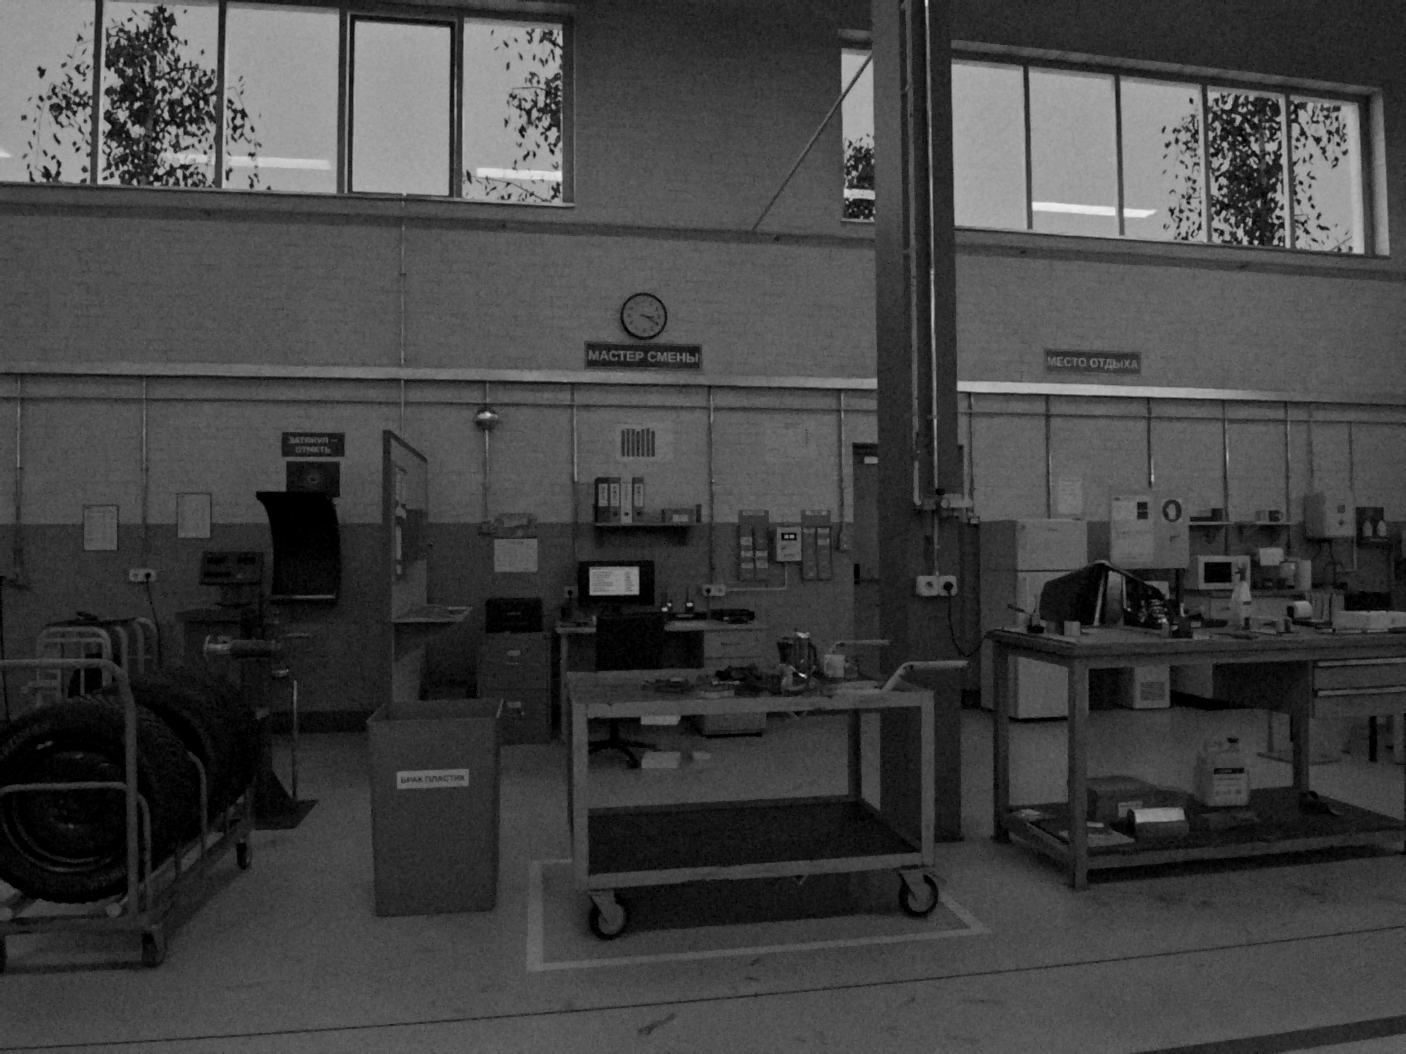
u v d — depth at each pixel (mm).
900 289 4157
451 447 6818
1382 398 8107
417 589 6216
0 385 6308
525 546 6894
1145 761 5593
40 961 2905
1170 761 5582
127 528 6436
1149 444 7772
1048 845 3709
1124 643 3565
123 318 6450
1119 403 7730
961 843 4101
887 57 4283
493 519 6862
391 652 5104
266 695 4521
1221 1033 2451
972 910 3340
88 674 5770
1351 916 3202
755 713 6434
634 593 6820
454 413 6825
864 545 7666
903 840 3469
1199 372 7863
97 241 6426
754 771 5463
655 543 7060
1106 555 7689
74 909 3340
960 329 7500
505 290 6899
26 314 6342
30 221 6353
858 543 7658
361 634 6693
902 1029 2514
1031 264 7614
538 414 6928
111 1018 2555
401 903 3316
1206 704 7256
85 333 6406
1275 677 3888
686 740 6352
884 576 4372
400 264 6775
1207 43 7932
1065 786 5043
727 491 7159
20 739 2811
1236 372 7925
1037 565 6847
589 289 7004
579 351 6985
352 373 6651
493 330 6881
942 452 4140
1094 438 7686
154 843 2874
